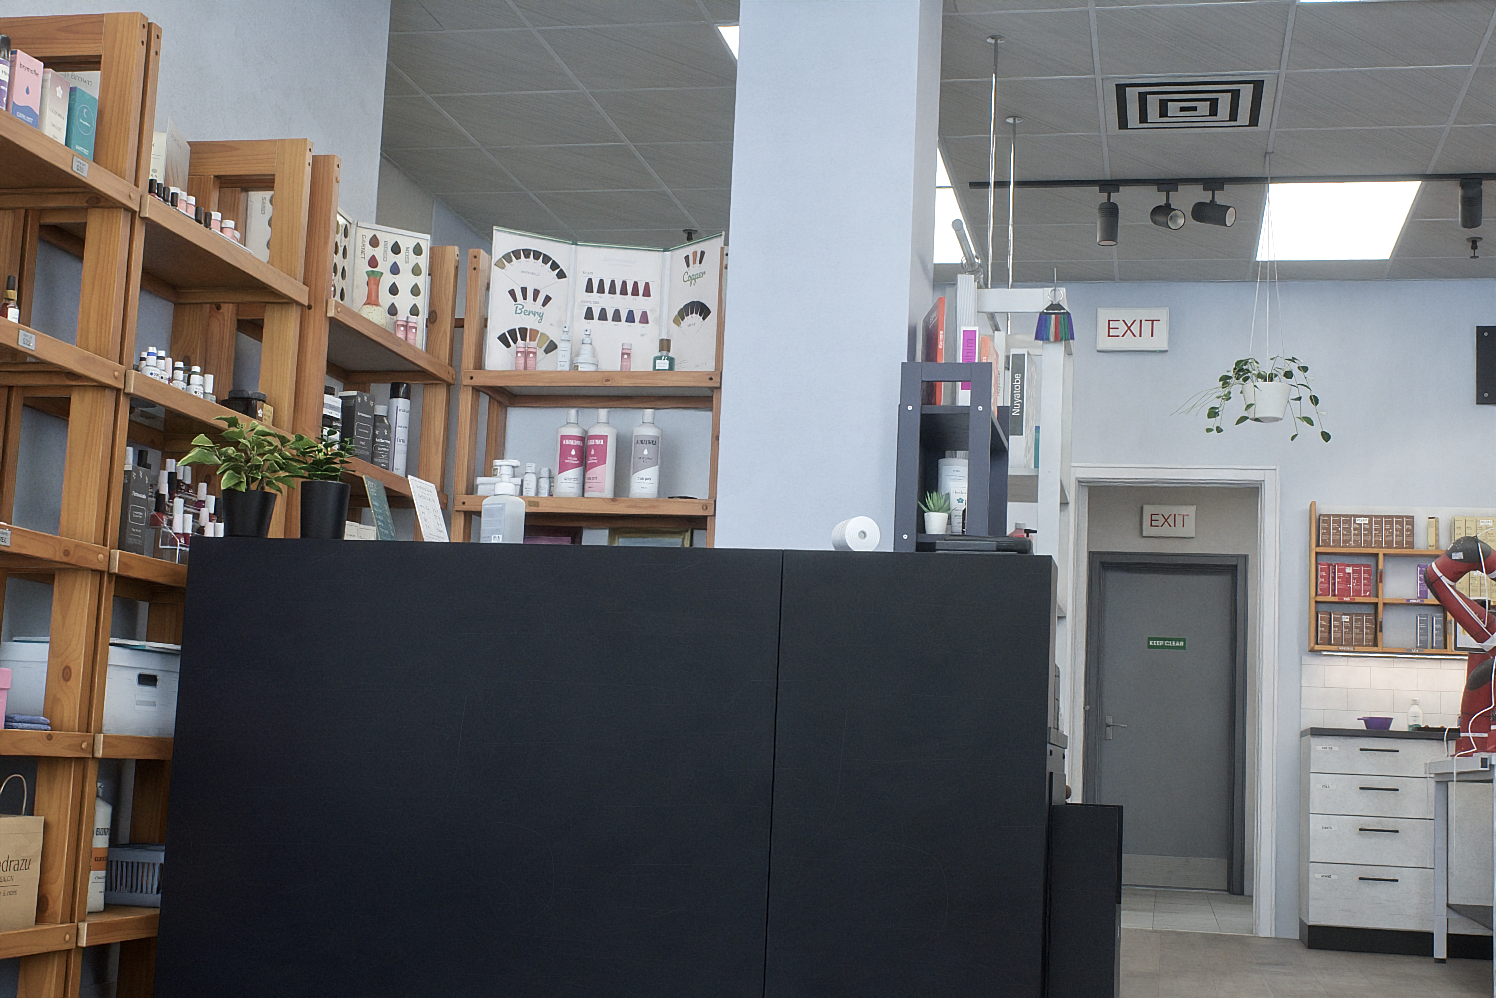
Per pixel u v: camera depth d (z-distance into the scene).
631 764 3.717
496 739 3.778
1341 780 8.296
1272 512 9.090
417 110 7.358
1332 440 9.091
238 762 3.880
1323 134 7.159
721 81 6.895
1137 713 12.750
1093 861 3.618
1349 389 9.106
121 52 3.922
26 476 4.185
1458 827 8.177
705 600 3.730
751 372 5.249
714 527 5.394
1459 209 7.521
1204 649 12.717
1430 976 7.259
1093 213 8.284
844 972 3.585
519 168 8.023
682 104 7.153
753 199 5.313
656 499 5.418
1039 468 5.730
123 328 3.902
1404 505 8.988
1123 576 12.884
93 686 3.812
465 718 3.797
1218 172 7.657
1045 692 3.578
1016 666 3.595
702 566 3.740
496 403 5.829
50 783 3.743
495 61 6.801
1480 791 8.178
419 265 5.419
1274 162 7.502
